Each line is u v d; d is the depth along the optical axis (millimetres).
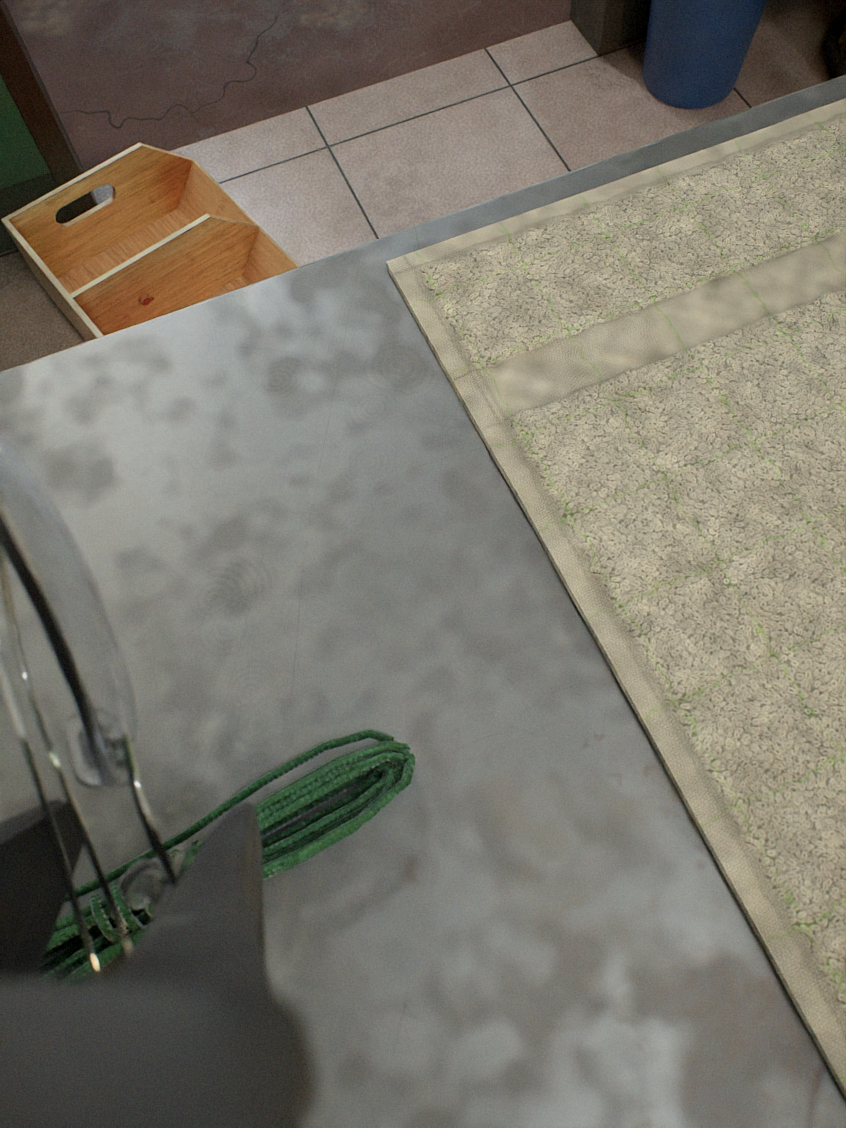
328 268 349
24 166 1343
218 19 1669
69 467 316
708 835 253
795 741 263
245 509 307
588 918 250
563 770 267
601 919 249
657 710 268
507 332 329
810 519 293
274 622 289
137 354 335
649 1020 239
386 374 328
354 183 1486
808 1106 230
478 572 294
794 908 244
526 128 1525
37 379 332
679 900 251
